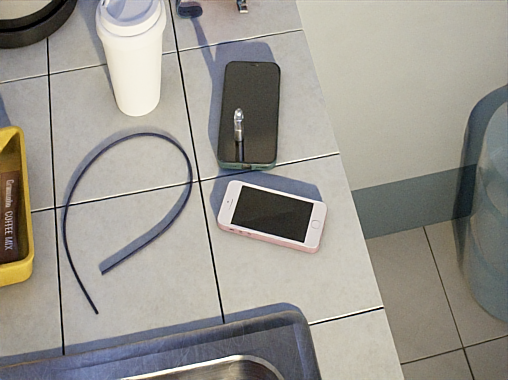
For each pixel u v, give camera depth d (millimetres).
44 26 1330
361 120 2056
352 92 2009
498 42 2031
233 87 1272
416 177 2190
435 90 2061
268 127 1228
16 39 1319
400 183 2187
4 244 1105
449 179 2220
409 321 2118
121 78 1212
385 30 1942
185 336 1040
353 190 2163
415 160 2160
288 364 1021
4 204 1140
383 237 2265
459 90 2078
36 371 1007
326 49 1933
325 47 1929
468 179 2236
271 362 1023
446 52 2011
